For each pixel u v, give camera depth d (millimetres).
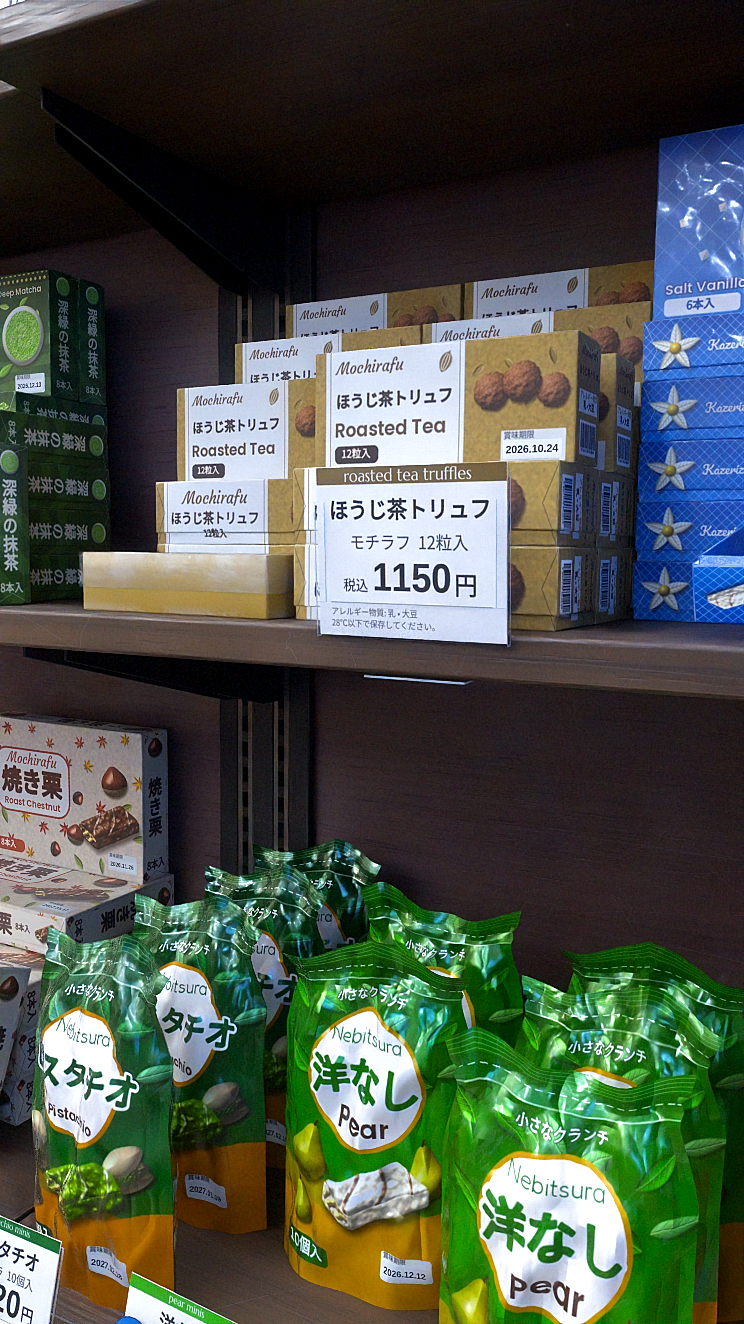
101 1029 679
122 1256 668
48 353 960
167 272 1032
